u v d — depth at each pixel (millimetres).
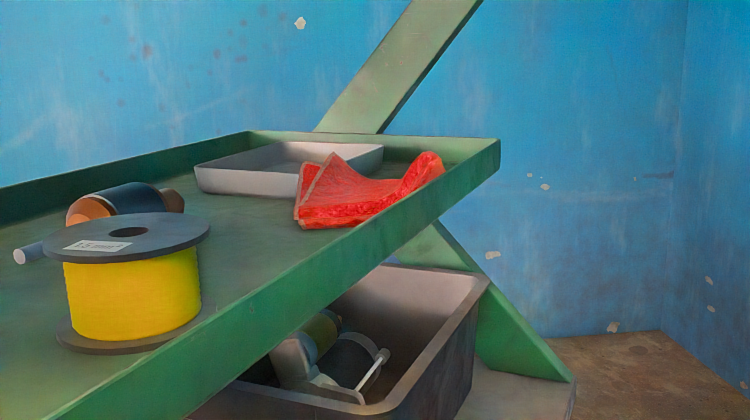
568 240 1335
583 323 1385
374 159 815
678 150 1306
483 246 1316
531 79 1246
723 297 1191
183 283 379
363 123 907
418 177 581
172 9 1141
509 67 1235
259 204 680
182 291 379
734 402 1128
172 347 286
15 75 1136
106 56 1146
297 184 660
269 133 958
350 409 551
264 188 696
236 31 1162
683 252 1308
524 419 803
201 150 874
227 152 926
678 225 1320
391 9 1184
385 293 903
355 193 645
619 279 1370
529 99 1255
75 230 393
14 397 317
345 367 786
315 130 938
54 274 487
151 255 351
